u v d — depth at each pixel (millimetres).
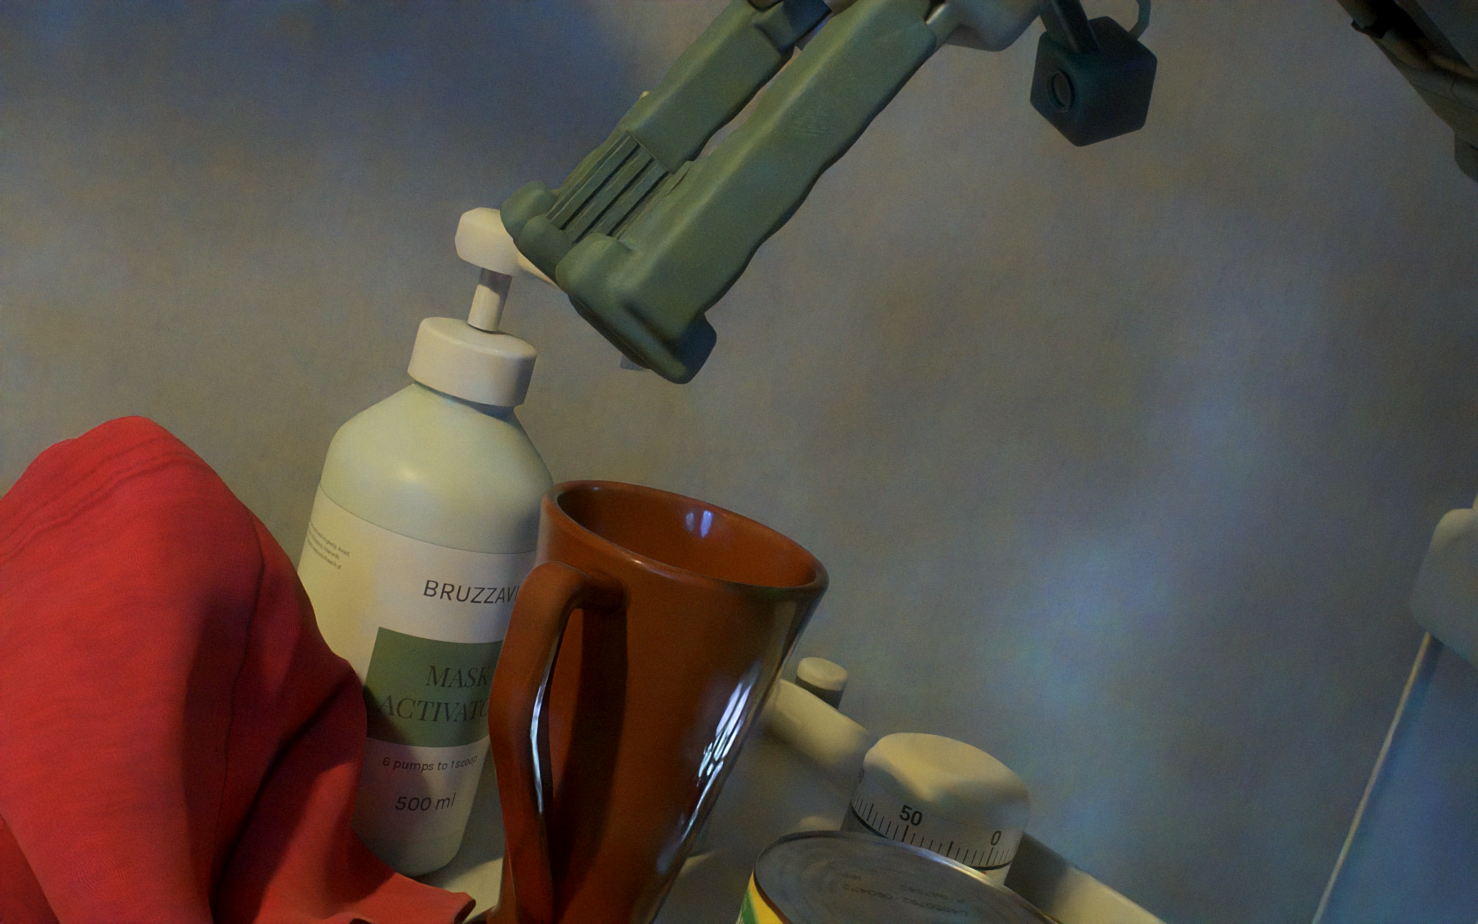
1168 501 1112
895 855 435
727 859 648
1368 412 1247
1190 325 1060
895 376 904
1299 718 1348
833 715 752
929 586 983
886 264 871
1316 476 1228
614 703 463
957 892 424
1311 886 1485
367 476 525
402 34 658
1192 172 1008
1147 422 1066
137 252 620
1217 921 1385
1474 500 1398
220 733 444
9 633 406
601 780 471
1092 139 463
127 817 384
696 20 744
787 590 462
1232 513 1169
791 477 881
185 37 603
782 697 772
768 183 374
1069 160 933
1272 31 1012
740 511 866
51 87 578
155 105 605
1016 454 992
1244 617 1231
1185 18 955
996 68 872
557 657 434
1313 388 1183
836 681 771
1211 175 1021
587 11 708
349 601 530
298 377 682
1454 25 481
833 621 941
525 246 452
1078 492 1044
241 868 454
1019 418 982
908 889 417
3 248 587
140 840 384
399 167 678
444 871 574
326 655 502
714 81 453
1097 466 1048
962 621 1015
